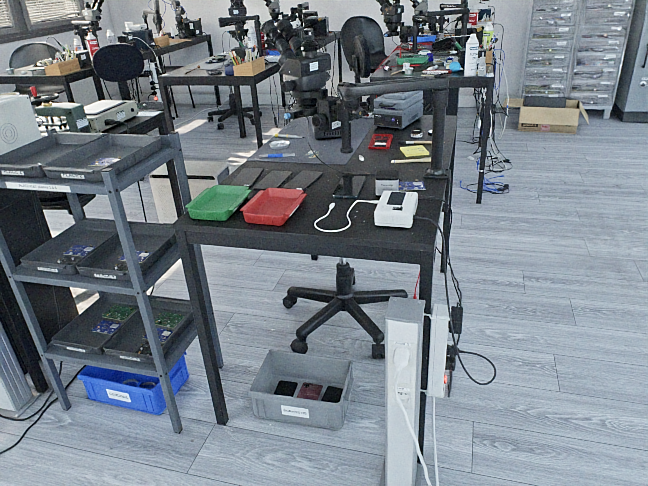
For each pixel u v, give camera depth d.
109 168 1.235
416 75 2.834
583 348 1.892
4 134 1.617
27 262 1.479
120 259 1.525
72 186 1.271
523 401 1.684
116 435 1.653
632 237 2.592
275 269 2.510
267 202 1.396
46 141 1.555
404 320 1.137
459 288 2.278
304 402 1.586
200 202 1.384
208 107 5.609
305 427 1.639
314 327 1.948
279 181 1.525
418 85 1.357
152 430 1.663
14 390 1.739
